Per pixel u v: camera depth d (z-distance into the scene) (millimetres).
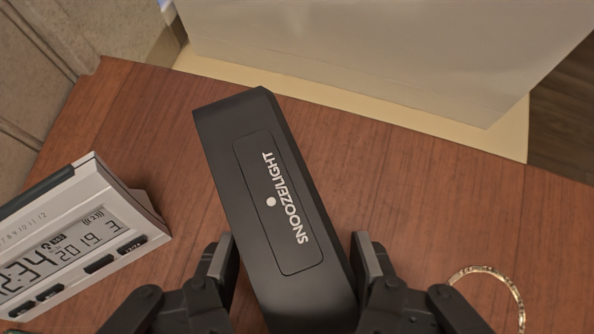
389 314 102
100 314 207
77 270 191
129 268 216
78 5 229
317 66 373
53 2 202
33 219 152
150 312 110
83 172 156
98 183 159
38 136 248
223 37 372
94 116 253
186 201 230
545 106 1195
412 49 302
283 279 146
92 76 266
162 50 390
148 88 259
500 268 209
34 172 240
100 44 268
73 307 209
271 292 144
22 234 154
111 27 274
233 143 165
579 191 222
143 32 320
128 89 260
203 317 101
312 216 154
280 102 251
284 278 146
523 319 196
